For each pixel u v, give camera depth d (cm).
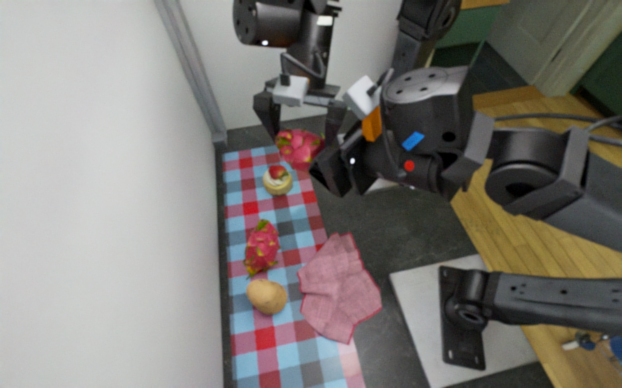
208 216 65.5
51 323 20.1
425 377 53.1
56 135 23.9
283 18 32.6
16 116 20.5
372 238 69.4
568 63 187.6
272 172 73.4
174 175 49.1
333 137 44.1
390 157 30.7
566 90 204.6
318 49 37.4
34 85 22.6
